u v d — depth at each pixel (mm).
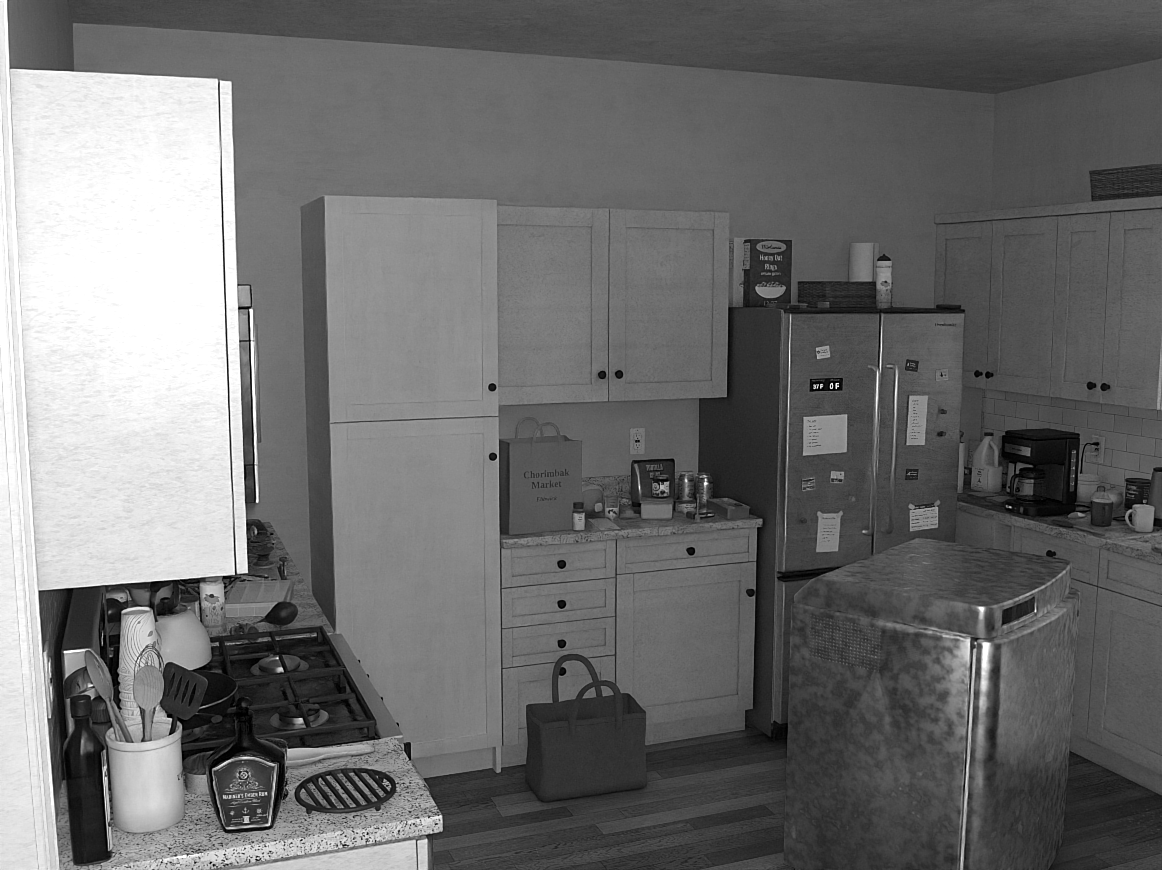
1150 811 3978
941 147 5431
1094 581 4276
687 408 5101
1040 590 3277
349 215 3882
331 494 3978
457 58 4540
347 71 4392
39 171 1632
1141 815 3948
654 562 4456
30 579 1658
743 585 4616
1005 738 3143
